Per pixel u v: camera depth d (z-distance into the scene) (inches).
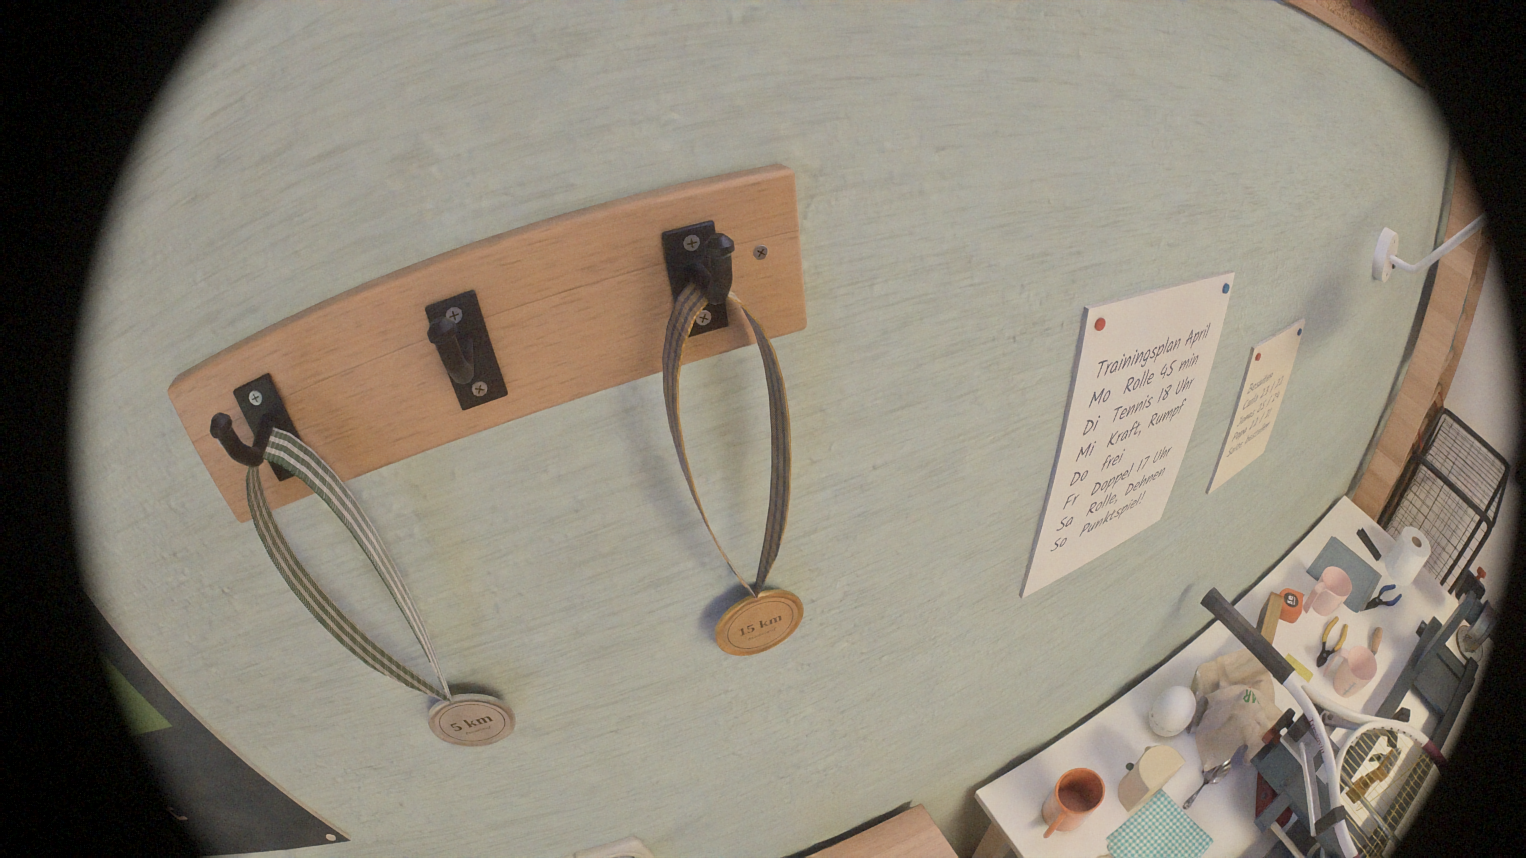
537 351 10.19
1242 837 28.12
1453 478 55.28
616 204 9.62
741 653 16.44
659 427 12.78
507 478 11.87
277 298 8.00
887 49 10.28
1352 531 46.21
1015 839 32.30
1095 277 15.76
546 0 7.60
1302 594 40.82
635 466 13.03
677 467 13.49
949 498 17.95
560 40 8.09
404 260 8.88
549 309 9.90
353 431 9.30
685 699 18.07
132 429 7.22
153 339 6.87
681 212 9.98
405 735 14.28
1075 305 15.99
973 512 18.84
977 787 37.18
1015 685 28.65
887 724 24.71
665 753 19.37
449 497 11.50
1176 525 27.54
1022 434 17.87
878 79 10.58
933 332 14.42
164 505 8.24
